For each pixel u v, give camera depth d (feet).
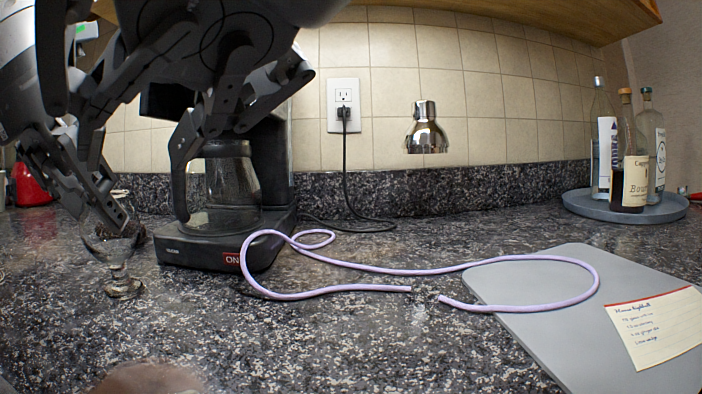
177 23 0.195
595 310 0.365
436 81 1.709
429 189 1.668
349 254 1.072
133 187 1.626
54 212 1.145
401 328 0.542
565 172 1.693
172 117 1.005
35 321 0.200
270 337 0.506
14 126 0.200
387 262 0.968
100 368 0.224
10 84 0.169
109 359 0.265
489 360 0.368
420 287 0.745
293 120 1.691
